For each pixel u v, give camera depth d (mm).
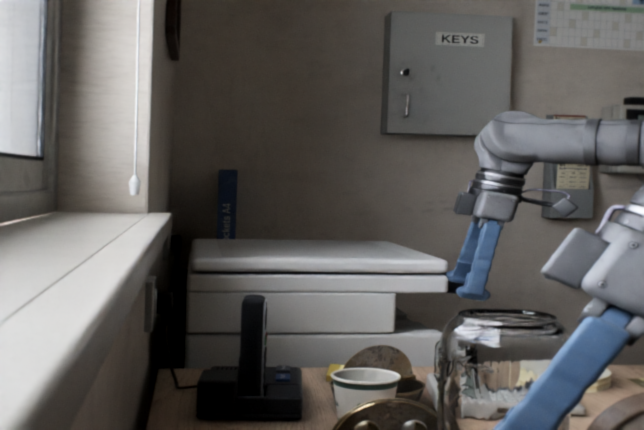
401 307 2312
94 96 1150
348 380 936
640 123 1096
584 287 424
